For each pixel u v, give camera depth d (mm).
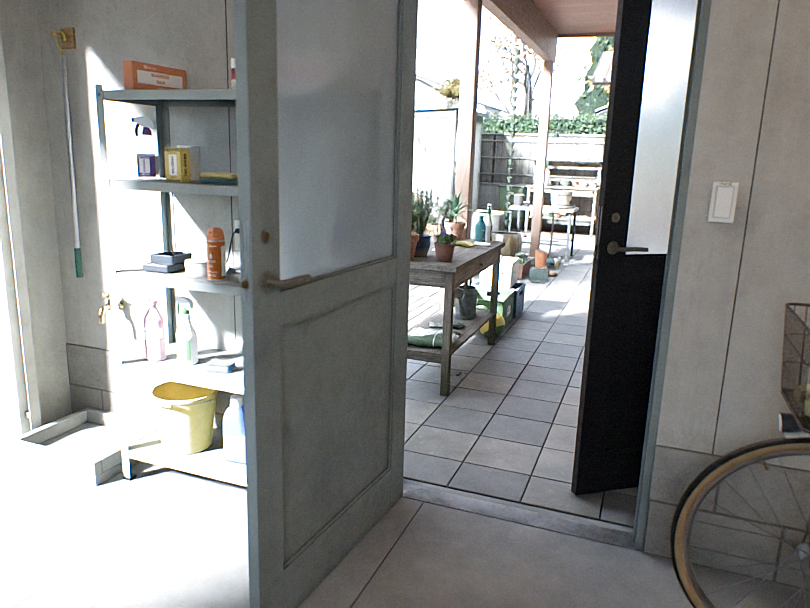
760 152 1859
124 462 2579
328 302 1833
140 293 2808
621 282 2402
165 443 2538
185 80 2459
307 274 1630
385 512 2386
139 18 2533
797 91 1798
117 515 2341
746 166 1879
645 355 2519
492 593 1983
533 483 2665
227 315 2662
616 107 2238
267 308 1572
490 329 4593
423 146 10772
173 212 2654
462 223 4461
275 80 1494
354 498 2155
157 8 2494
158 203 2677
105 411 3008
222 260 2301
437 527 2326
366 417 2168
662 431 2115
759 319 1946
